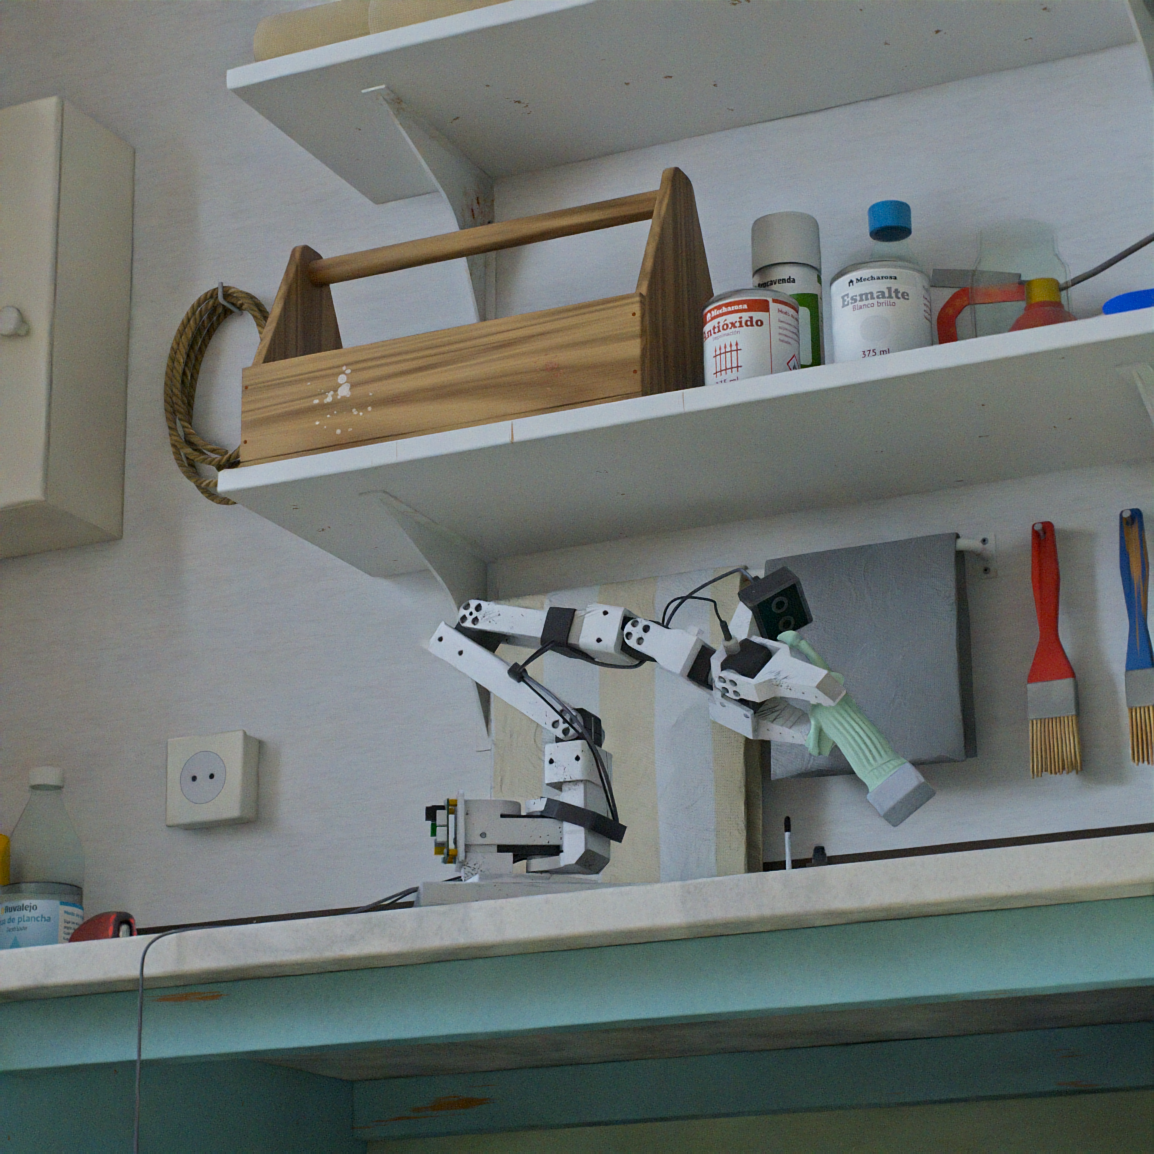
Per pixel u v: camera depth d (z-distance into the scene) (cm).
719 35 252.4
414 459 241.7
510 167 277.6
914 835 244.2
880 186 262.2
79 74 306.6
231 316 289.6
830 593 246.8
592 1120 246.2
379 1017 196.5
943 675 240.3
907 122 262.8
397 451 242.4
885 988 181.6
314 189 289.4
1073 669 242.0
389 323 281.2
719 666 199.8
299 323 262.9
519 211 278.2
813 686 195.1
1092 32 252.9
